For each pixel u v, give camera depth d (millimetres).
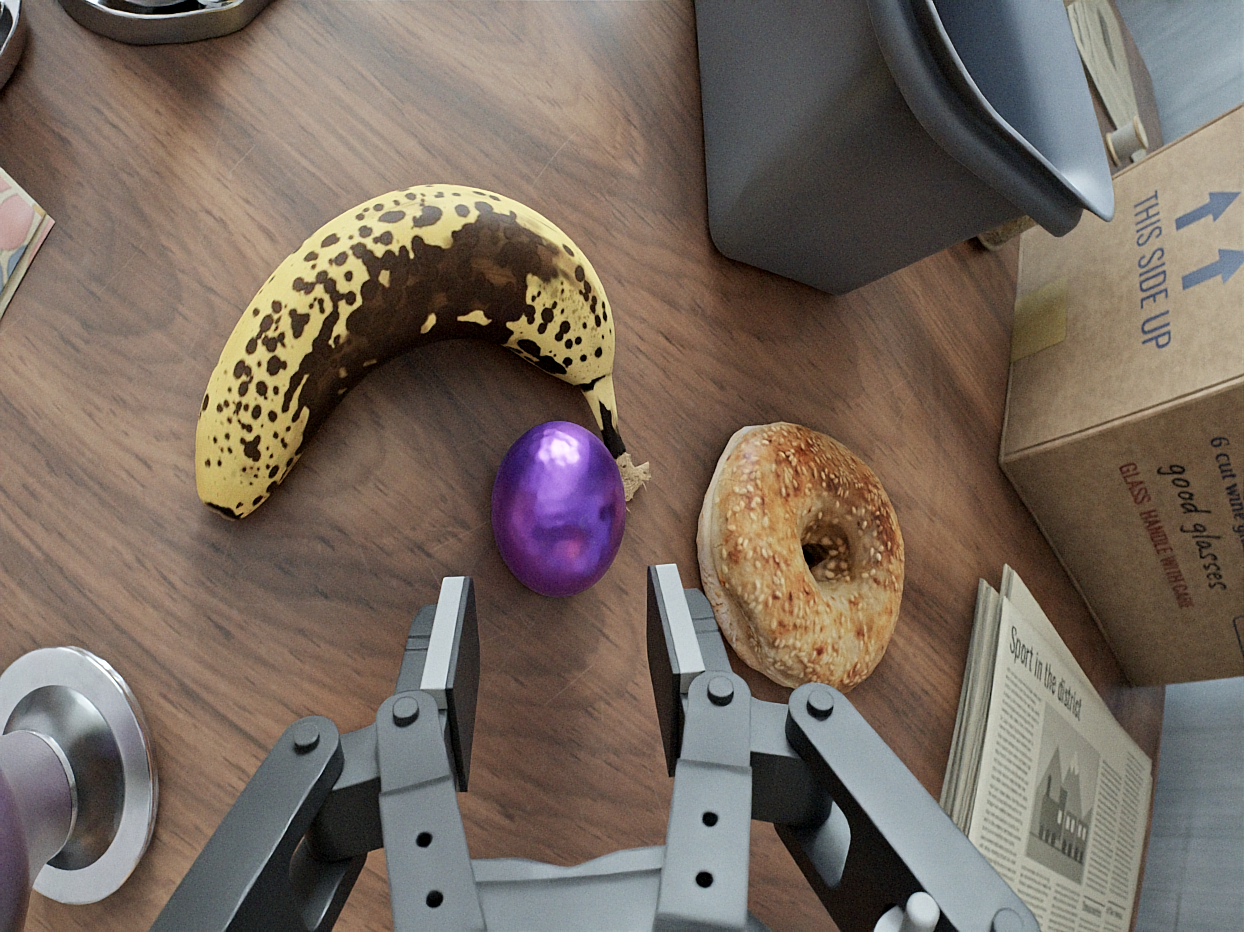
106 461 157
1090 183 201
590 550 186
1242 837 376
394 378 205
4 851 69
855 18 183
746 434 244
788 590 225
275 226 192
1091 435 307
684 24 295
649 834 221
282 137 196
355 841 108
